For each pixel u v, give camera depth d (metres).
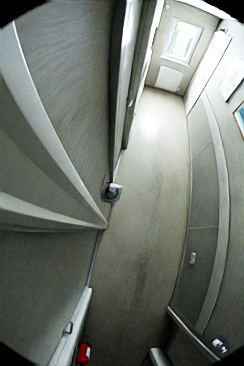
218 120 1.419
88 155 0.276
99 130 0.305
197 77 2.098
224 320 0.500
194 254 1.373
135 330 1.206
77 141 0.197
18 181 0.075
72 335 0.491
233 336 0.303
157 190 1.981
